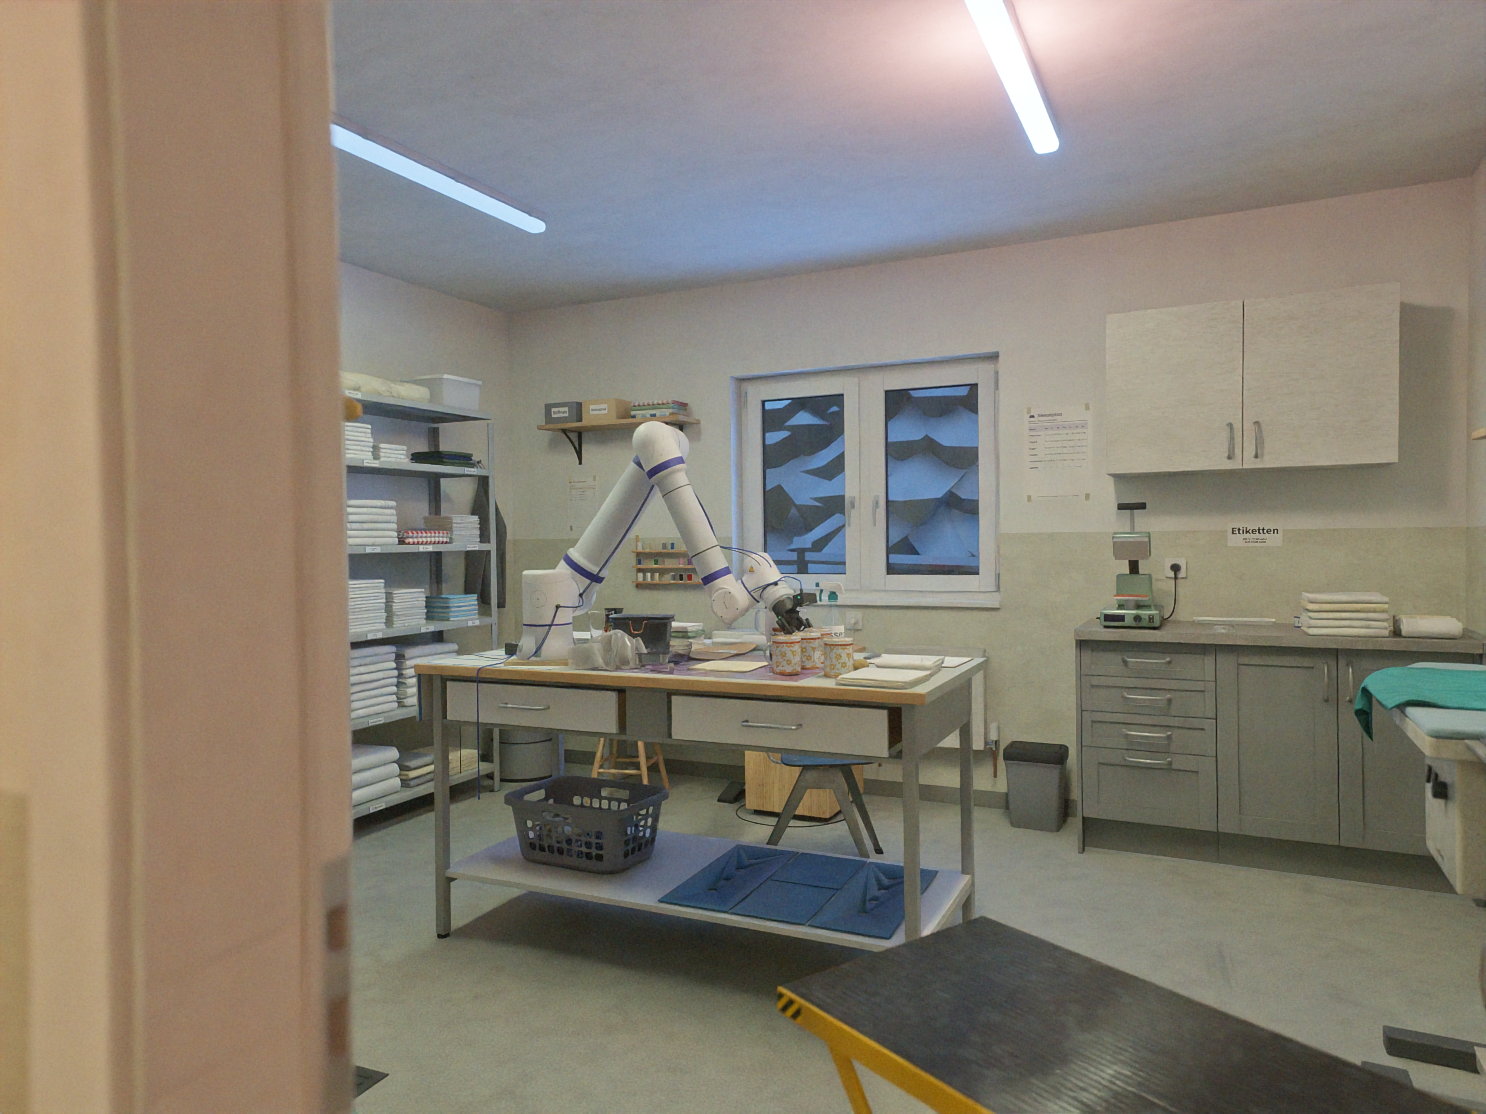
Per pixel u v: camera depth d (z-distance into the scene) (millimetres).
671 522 5411
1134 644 3919
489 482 5074
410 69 2831
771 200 3936
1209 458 3971
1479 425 3703
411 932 3317
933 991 1452
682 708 2837
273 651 657
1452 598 3921
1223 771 3797
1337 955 3079
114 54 570
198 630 610
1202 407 3977
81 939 580
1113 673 3955
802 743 2680
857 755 2634
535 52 2734
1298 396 3837
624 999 2811
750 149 3420
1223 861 3865
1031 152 3494
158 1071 591
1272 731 3731
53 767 588
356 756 4401
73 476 574
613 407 5303
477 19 2564
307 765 678
